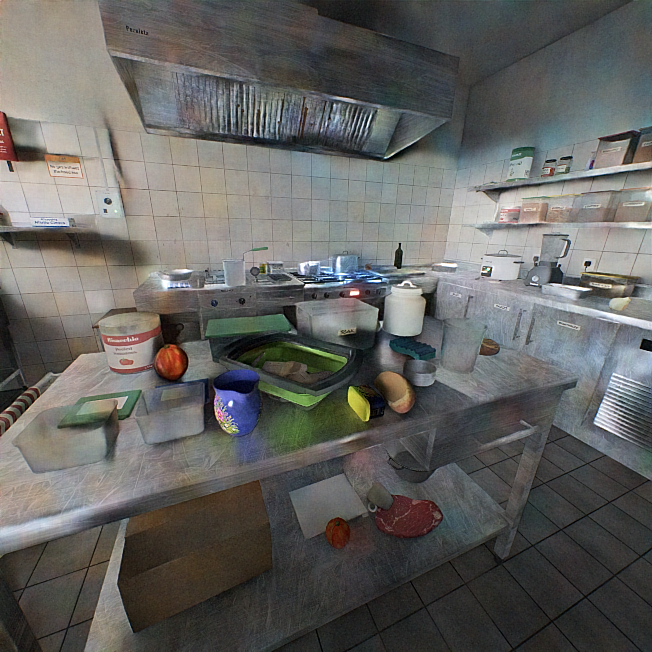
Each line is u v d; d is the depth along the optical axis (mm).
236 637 796
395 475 1331
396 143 2658
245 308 2216
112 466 526
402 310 1163
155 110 2057
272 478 1303
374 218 3118
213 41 1461
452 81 1991
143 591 767
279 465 564
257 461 547
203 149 2364
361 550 1017
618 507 1454
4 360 2305
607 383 1679
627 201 2014
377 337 1181
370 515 1142
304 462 585
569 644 966
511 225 2492
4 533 415
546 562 1205
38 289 2247
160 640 787
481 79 2904
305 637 970
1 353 2285
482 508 1180
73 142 2066
